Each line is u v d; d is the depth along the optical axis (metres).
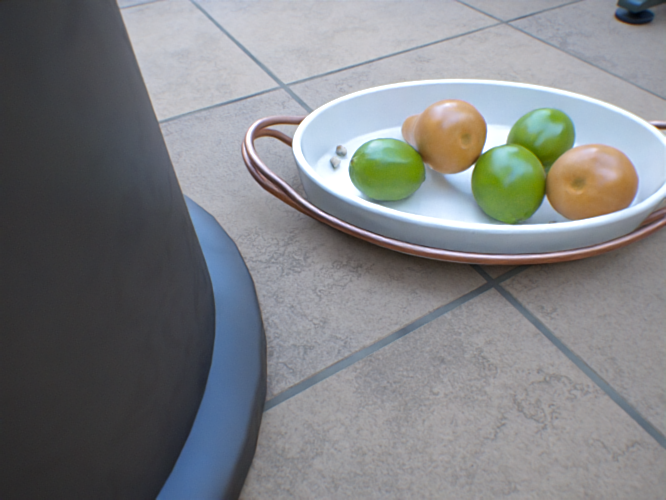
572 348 0.359
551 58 0.687
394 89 0.505
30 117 0.133
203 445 0.272
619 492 0.291
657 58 0.684
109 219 0.175
